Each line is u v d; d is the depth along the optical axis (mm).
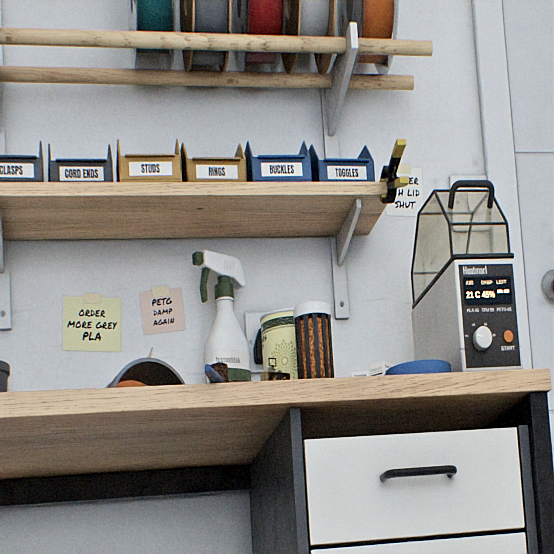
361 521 1872
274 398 1841
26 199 2059
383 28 2282
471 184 2050
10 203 2067
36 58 2285
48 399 1756
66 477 2149
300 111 2405
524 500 1947
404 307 2407
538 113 2541
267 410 1873
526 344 2443
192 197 2128
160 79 2271
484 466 1935
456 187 2045
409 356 2396
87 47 2312
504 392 1940
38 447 1932
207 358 2211
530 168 2520
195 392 1812
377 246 2409
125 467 2147
